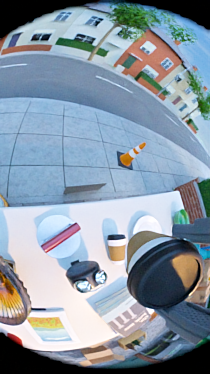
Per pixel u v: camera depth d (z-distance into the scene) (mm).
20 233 250
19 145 976
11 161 880
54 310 177
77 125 1539
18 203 813
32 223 283
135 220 492
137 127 2533
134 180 1716
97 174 1402
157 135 3063
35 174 998
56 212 337
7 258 192
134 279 60
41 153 1103
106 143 1706
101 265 340
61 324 148
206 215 1743
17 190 845
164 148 2937
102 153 1580
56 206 346
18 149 958
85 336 145
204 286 767
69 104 1636
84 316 211
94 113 1876
